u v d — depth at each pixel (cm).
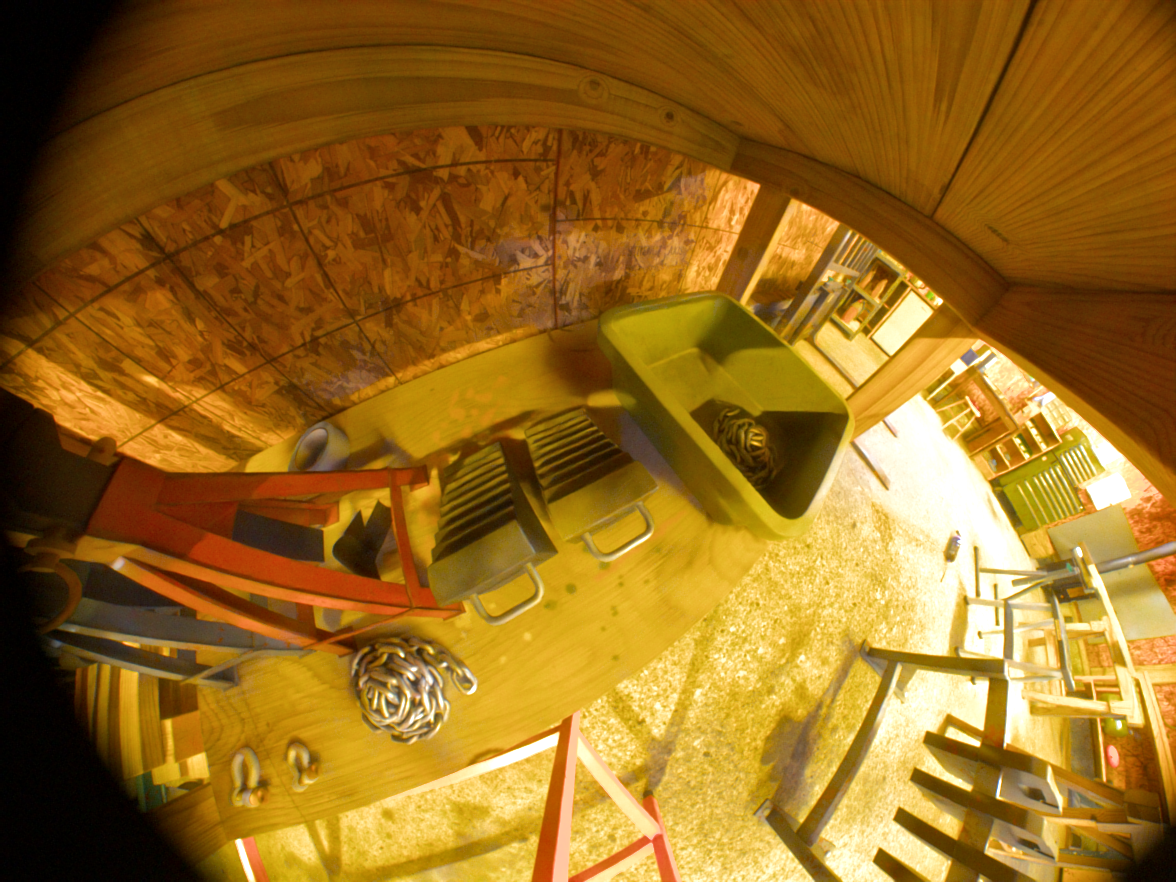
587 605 22.8
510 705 11.0
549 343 49.5
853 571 59.8
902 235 21.9
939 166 7.9
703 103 20.8
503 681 12.8
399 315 26.0
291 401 14.4
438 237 23.3
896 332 205.5
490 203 25.3
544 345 48.7
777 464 44.2
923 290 193.5
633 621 22.7
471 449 30.9
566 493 21.5
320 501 11.8
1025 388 105.5
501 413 36.4
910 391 31.2
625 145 29.6
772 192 38.0
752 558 31.6
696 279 73.6
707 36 6.8
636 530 31.2
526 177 25.6
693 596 26.4
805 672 35.9
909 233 20.8
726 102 18.3
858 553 65.0
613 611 23.1
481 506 20.4
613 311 35.7
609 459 26.4
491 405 36.7
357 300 18.7
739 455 38.7
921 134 6.5
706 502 33.6
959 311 18.8
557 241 38.4
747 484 23.1
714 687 33.2
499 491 22.3
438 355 36.9
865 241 82.3
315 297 12.9
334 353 19.0
